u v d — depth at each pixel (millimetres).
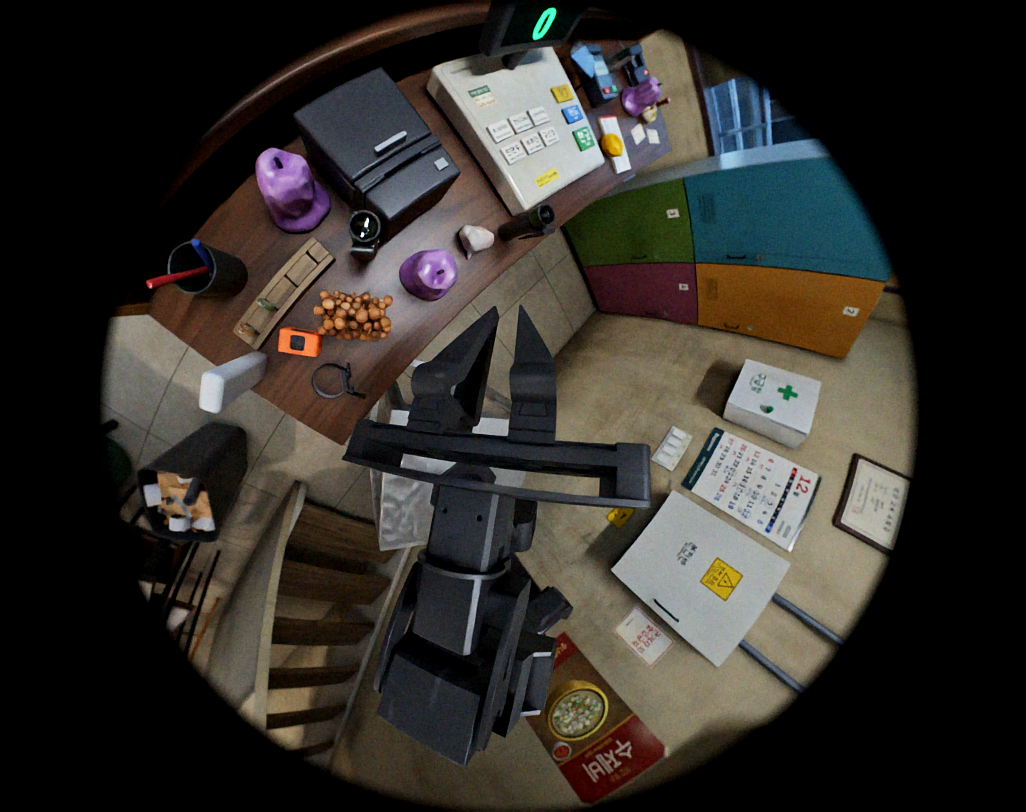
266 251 226
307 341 283
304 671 746
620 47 292
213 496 544
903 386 362
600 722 464
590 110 369
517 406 96
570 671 639
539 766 415
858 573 290
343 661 1089
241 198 172
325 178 221
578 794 301
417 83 209
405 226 327
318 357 335
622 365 1436
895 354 411
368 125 162
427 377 102
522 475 791
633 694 487
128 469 462
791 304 669
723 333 1102
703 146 659
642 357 1376
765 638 380
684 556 626
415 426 102
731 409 807
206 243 168
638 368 1349
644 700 457
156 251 126
